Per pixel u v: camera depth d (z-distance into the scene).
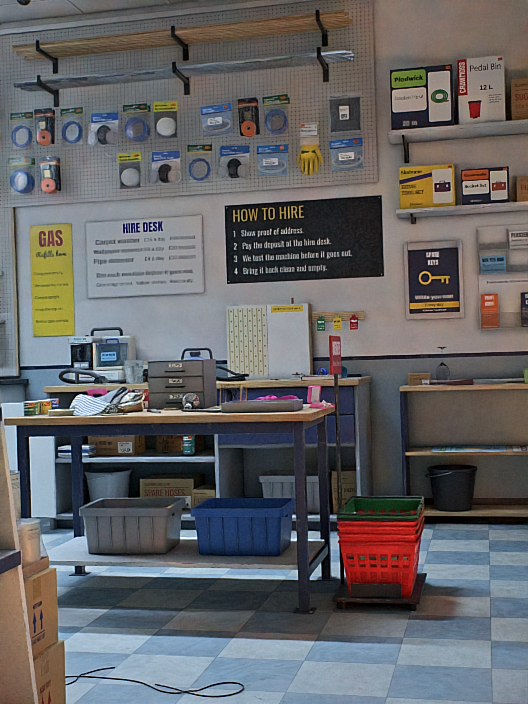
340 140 5.837
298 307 5.971
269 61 5.887
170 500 4.370
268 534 3.992
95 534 4.152
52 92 6.348
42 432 4.039
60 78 6.155
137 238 6.319
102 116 6.226
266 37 6.117
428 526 5.567
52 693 2.604
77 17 6.418
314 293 6.076
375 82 5.988
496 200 5.631
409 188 5.751
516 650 3.242
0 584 2.389
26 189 6.287
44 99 6.450
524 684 2.914
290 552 4.067
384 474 5.983
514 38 5.805
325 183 6.038
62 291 6.444
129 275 6.332
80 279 6.420
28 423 4.020
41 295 6.477
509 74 5.812
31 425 4.050
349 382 5.426
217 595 4.108
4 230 6.517
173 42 6.154
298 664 3.162
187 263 6.245
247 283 6.170
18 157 6.282
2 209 6.520
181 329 6.268
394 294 5.966
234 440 5.583
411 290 5.931
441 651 3.254
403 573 3.813
